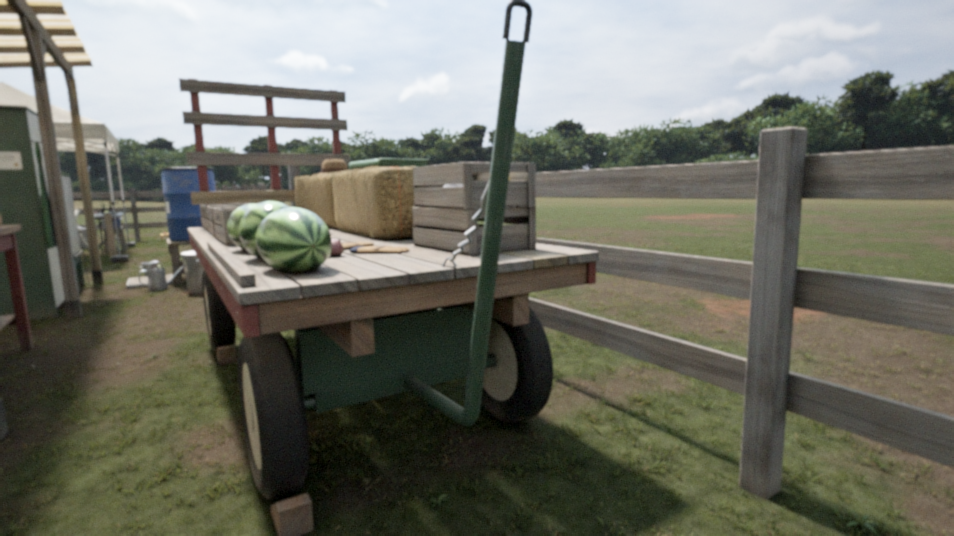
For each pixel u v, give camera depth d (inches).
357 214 107.93
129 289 230.32
